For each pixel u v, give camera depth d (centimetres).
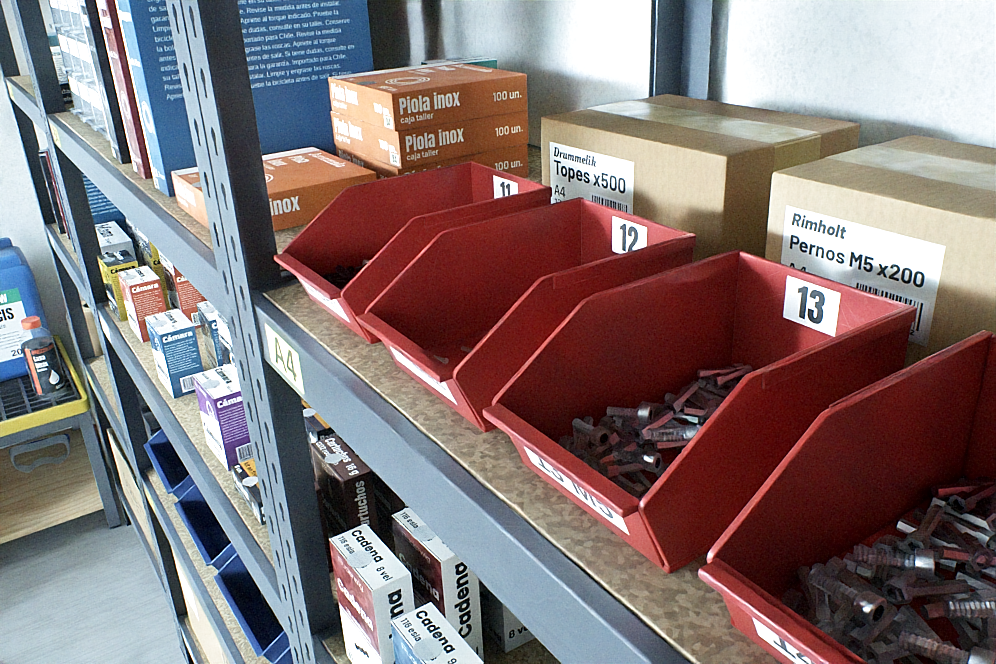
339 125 89.7
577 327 39.8
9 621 203.5
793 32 71.5
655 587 32.8
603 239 54.0
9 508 230.5
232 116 59.0
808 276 41.4
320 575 76.3
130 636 197.3
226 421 100.5
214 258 70.7
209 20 56.2
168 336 116.8
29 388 226.2
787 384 33.7
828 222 47.1
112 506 232.5
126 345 137.7
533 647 75.2
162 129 86.1
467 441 43.0
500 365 42.7
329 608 78.1
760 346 45.2
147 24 82.2
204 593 136.3
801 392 34.5
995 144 60.2
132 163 104.0
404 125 79.6
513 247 53.0
